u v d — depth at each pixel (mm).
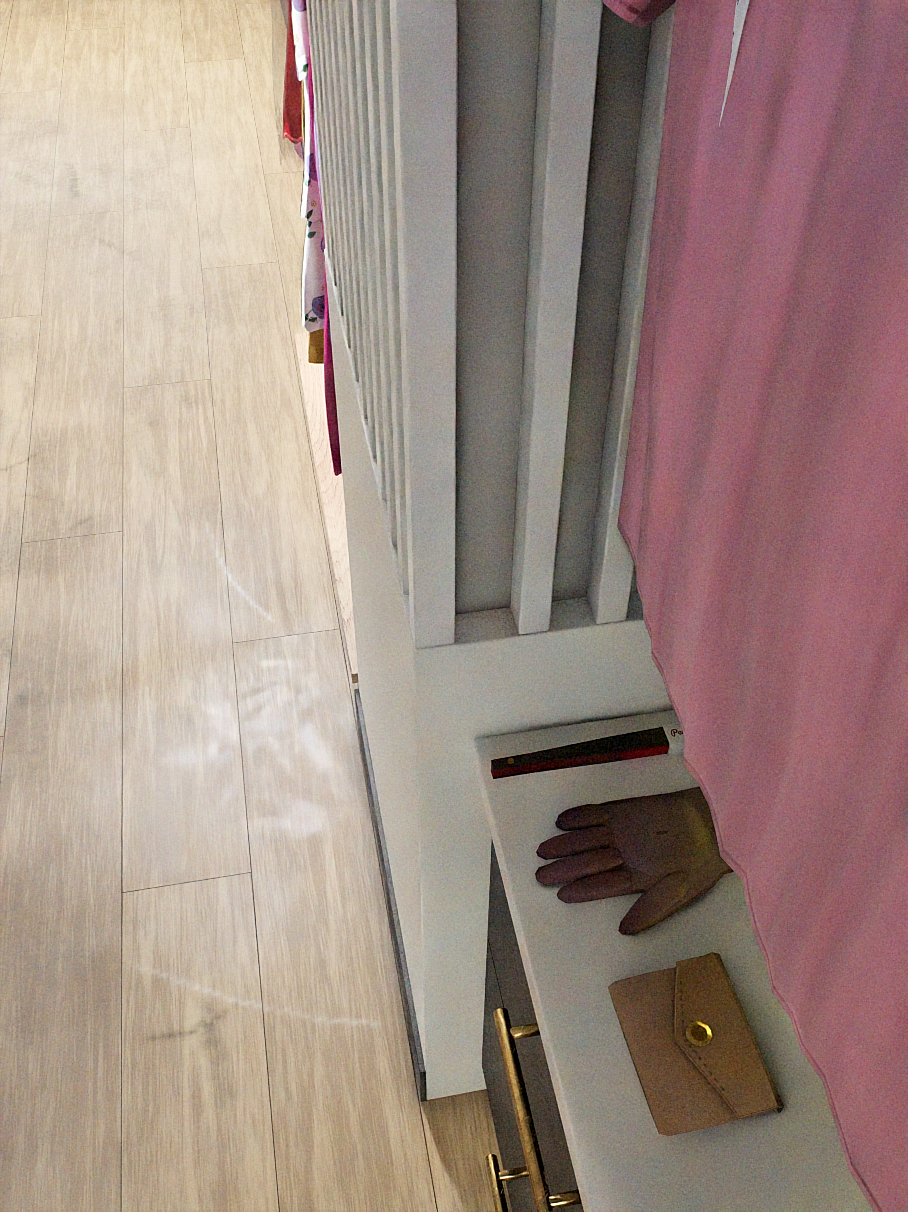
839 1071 509
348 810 1912
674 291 565
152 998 1692
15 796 1927
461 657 991
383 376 940
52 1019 1670
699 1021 862
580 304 814
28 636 2167
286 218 3216
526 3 670
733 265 493
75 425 2592
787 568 468
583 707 1068
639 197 748
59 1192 1514
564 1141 986
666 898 942
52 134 3552
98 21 4152
